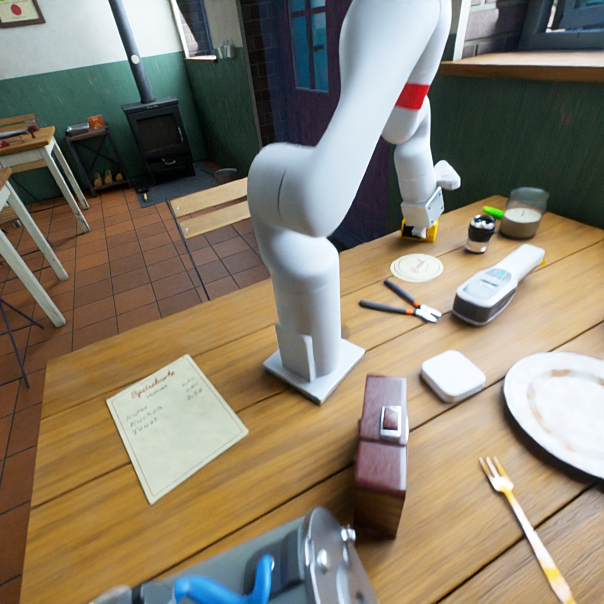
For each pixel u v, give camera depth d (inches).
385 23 13.02
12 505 47.85
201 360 24.28
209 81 126.63
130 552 15.54
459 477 16.34
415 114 23.30
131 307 81.18
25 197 148.25
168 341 26.24
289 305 17.77
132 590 6.81
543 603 12.66
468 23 38.58
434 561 13.99
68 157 147.24
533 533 14.18
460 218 35.60
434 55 20.65
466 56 40.68
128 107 132.49
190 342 25.86
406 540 14.66
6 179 74.07
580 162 32.56
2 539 44.55
